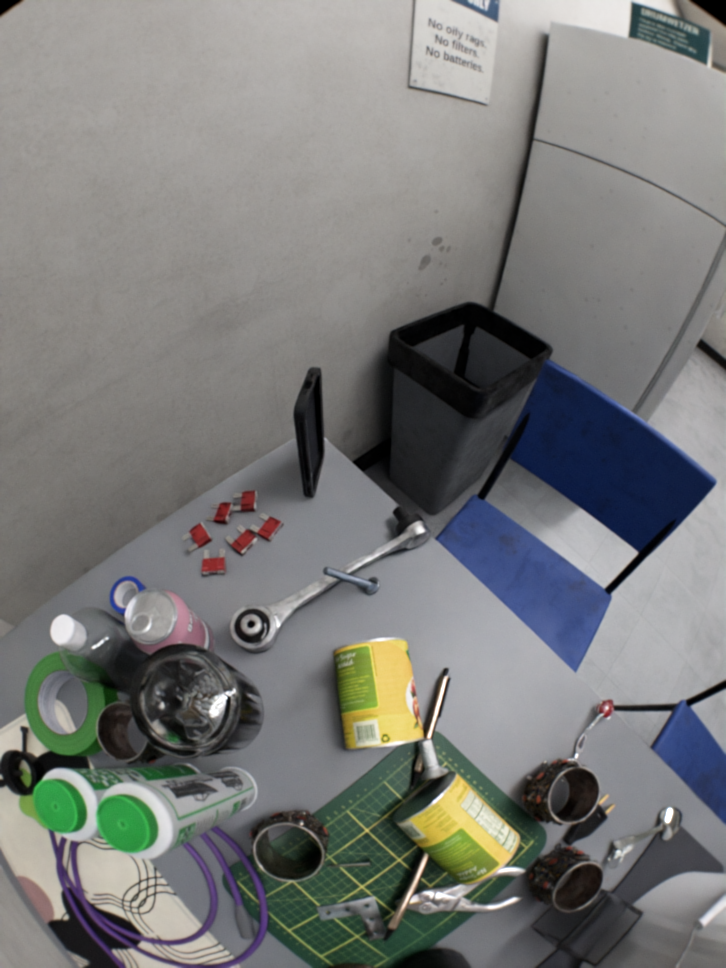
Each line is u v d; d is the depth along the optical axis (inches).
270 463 22.04
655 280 29.25
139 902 8.38
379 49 14.57
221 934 8.17
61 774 5.60
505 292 46.56
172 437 30.67
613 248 30.95
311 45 12.55
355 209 26.32
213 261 22.43
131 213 16.09
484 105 23.02
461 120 23.64
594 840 10.59
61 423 22.01
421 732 12.50
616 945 5.55
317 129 18.71
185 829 6.01
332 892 9.95
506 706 14.85
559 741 13.73
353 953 7.99
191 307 23.90
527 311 45.76
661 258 27.06
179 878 9.68
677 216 22.40
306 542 19.29
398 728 11.97
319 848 11.17
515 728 14.25
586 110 20.95
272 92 14.68
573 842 10.40
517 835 9.85
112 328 20.65
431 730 13.89
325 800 12.55
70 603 16.53
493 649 16.38
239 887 9.76
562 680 15.38
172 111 12.43
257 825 10.55
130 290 19.77
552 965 6.32
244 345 29.60
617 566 50.50
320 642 16.49
